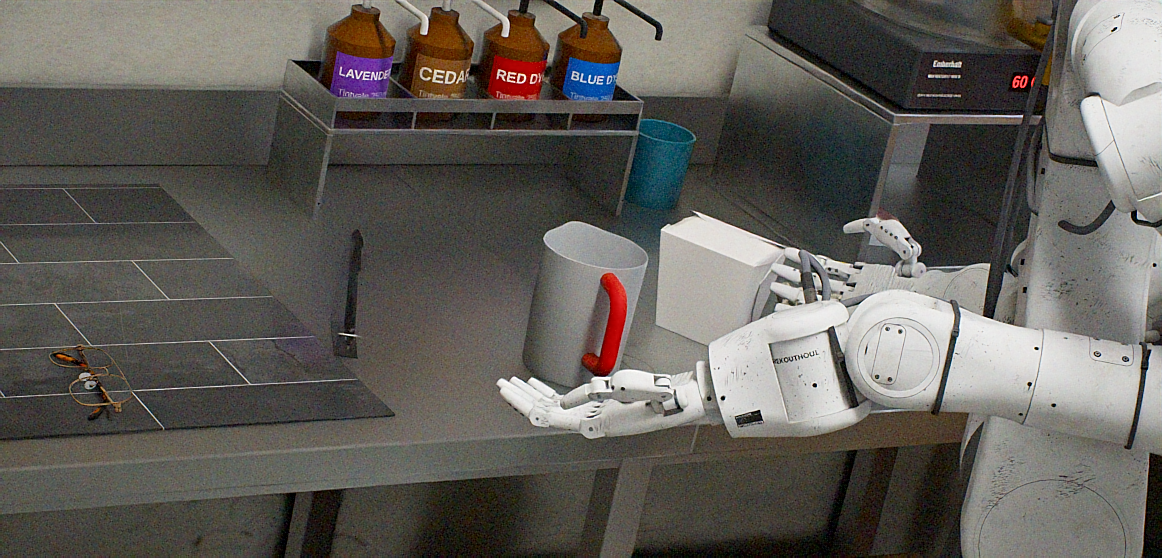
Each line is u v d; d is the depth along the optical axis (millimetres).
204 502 3216
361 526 3355
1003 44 3092
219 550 3257
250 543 3277
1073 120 2231
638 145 3153
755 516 3706
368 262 2833
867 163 3068
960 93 3076
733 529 3694
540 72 3020
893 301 2195
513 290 2844
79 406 2368
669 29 3277
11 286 2578
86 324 2533
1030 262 2326
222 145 3001
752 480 3674
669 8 3264
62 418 2340
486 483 3431
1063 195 2275
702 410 2192
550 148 3237
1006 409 2159
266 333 2600
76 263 2663
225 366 2509
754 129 3244
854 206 3090
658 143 3141
